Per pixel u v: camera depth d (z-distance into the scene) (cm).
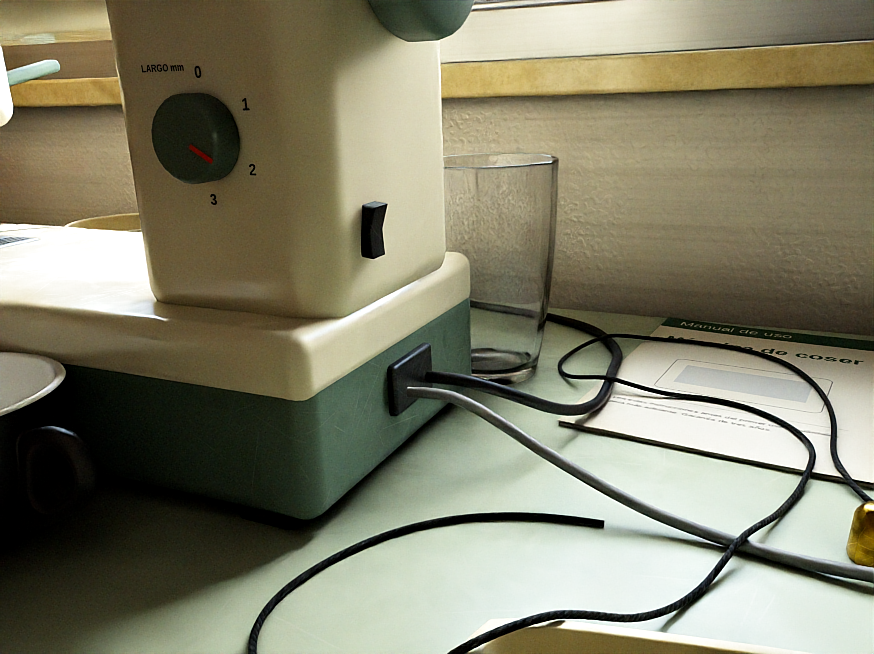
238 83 30.3
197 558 31.8
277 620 28.0
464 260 43.6
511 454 39.6
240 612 28.5
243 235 32.3
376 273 34.5
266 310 33.1
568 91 58.4
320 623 27.7
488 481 37.0
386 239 35.1
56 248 49.0
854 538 30.0
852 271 56.5
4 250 48.9
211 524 34.3
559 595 28.7
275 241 31.7
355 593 29.3
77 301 36.4
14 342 36.8
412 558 31.3
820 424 41.2
